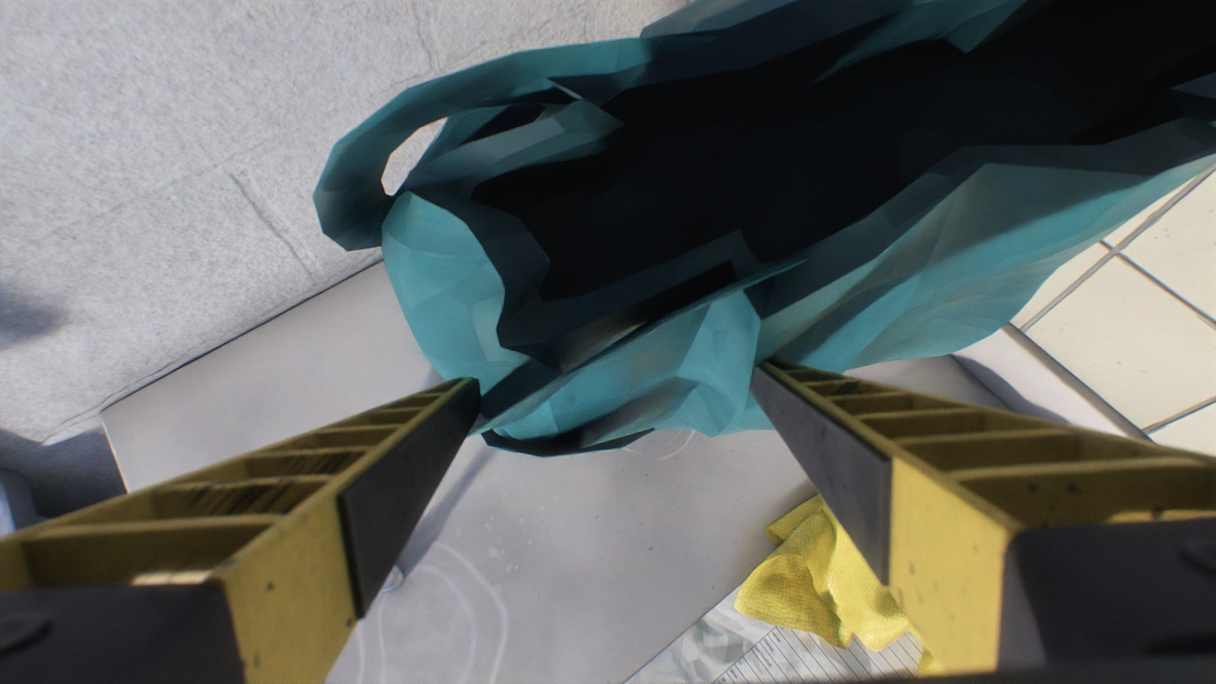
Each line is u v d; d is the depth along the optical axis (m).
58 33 0.319
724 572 0.444
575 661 0.417
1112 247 0.380
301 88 0.416
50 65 0.327
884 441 0.068
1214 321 0.355
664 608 0.433
